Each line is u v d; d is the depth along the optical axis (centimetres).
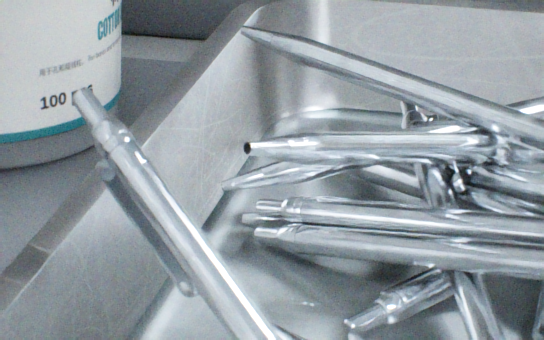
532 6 49.2
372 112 50.4
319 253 40.5
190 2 66.5
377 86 42.7
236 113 46.5
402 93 42.3
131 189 32.7
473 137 40.9
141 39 67.4
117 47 49.4
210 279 31.4
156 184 32.5
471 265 36.8
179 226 32.0
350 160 37.5
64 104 47.6
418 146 39.1
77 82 47.7
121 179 32.9
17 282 32.8
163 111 41.3
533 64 49.0
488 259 36.4
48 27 46.3
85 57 47.6
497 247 36.4
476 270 36.8
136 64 56.0
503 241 36.6
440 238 37.7
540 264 35.4
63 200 45.8
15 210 45.2
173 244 32.0
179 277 32.4
